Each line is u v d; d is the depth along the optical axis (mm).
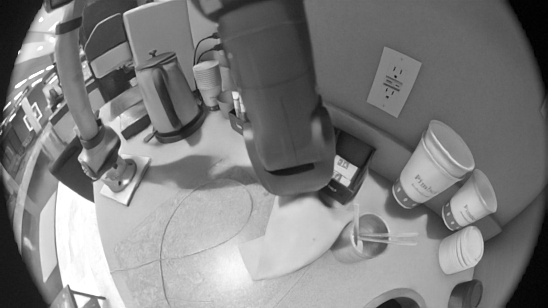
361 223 218
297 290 190
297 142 128
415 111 221
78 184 585
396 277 181
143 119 423
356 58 248
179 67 331
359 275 197
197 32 519
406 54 179
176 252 216
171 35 351
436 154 131
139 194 285
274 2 63
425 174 151
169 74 303
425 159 149
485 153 127
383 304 313
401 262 198
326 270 210
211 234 247
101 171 214
